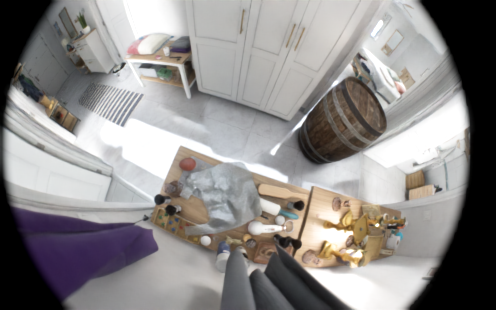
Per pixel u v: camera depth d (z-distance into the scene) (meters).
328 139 1.069
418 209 0.432
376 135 0.727
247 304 0.093
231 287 0.139
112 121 1.498
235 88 1.436
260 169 1.473
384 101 1.880
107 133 1.438
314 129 1.204
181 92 1.727
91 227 0.157
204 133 1.555
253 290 0.157
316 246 0.535
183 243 0.491
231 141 1.550
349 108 0.790
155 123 1.547
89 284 0.063
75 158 0.713
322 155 1.262
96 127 1.447
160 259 0.294
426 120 0.531
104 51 1.427
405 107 0.794
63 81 1.719
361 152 1.687
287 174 1.478
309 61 0.863
